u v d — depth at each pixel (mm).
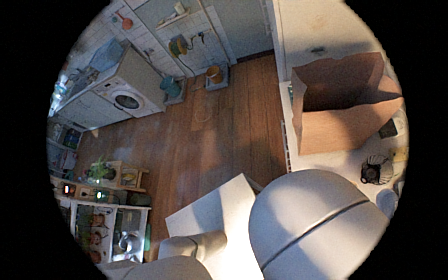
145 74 2109
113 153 2561
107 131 2902
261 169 1562
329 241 50
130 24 1608
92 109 2332
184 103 2340
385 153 538
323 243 51
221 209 692
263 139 1672
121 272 60
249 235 82
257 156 1627
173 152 2062
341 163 593
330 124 404
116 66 1714
